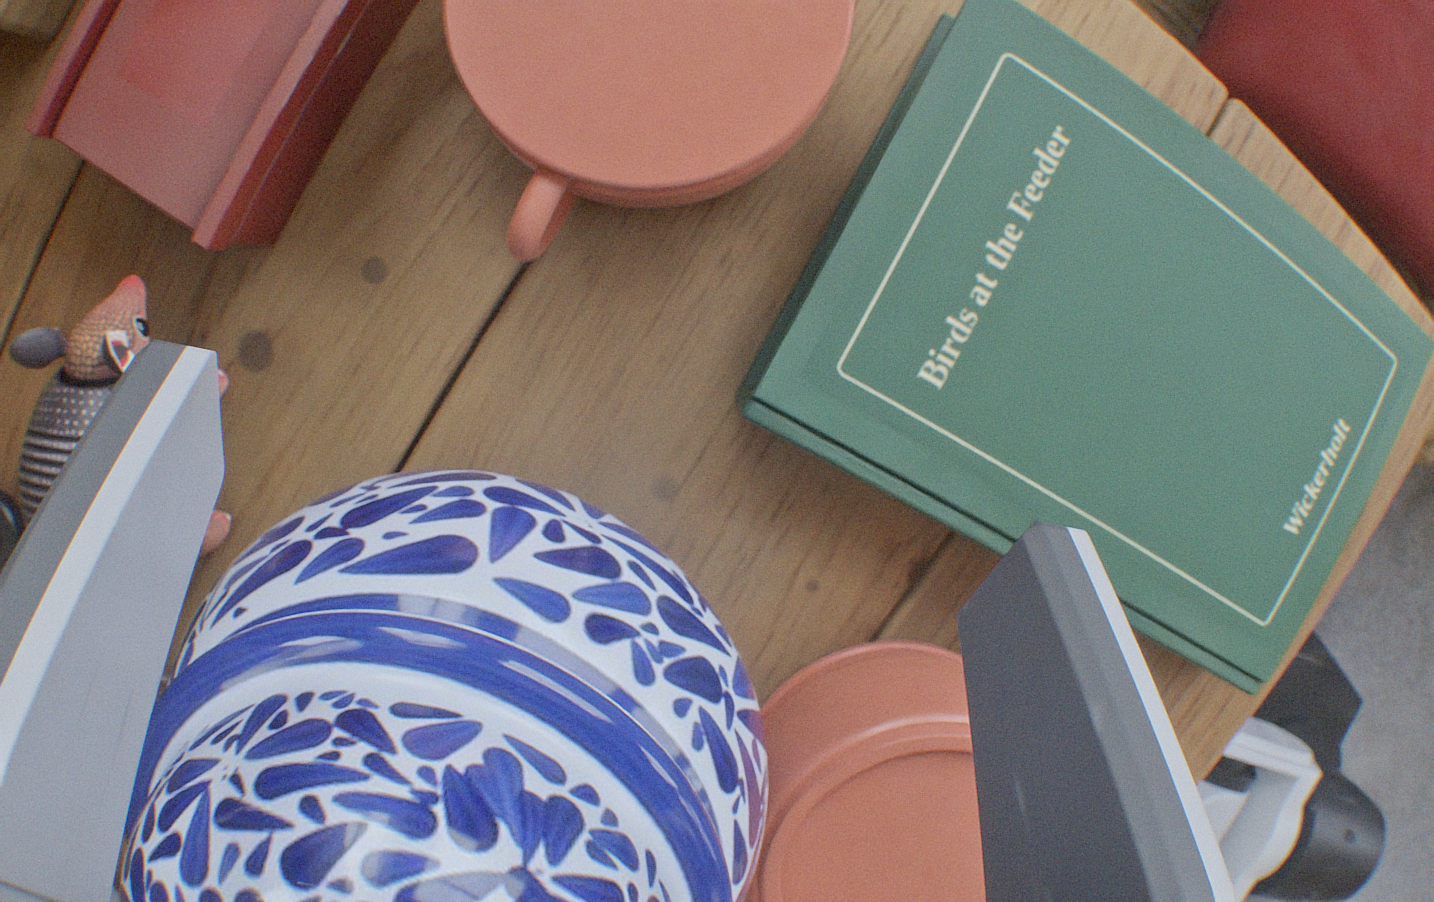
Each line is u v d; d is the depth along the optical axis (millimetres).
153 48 207
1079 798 87
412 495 170
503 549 159
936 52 225
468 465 271
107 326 213
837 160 257
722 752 161
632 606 163
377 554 153
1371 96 472
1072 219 232
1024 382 239
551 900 111
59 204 252
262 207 231
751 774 171
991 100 226
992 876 97
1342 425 244
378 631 132
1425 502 1067
